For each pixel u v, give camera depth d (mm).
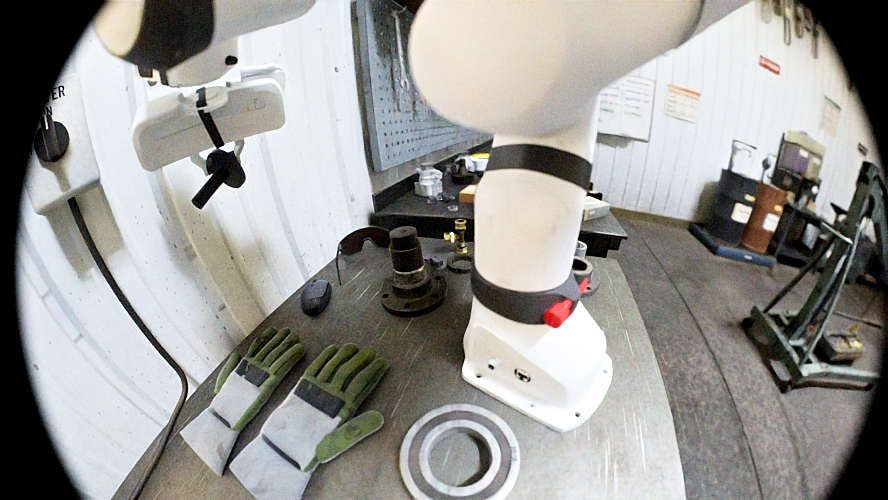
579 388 228
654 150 2393
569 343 237
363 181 725
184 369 260
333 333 376
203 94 152
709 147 2043
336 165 603
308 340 361
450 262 526
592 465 192
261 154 381
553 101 106
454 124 1293
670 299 1568
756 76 1201
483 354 293
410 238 382
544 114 116
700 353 1105
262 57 303
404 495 183
